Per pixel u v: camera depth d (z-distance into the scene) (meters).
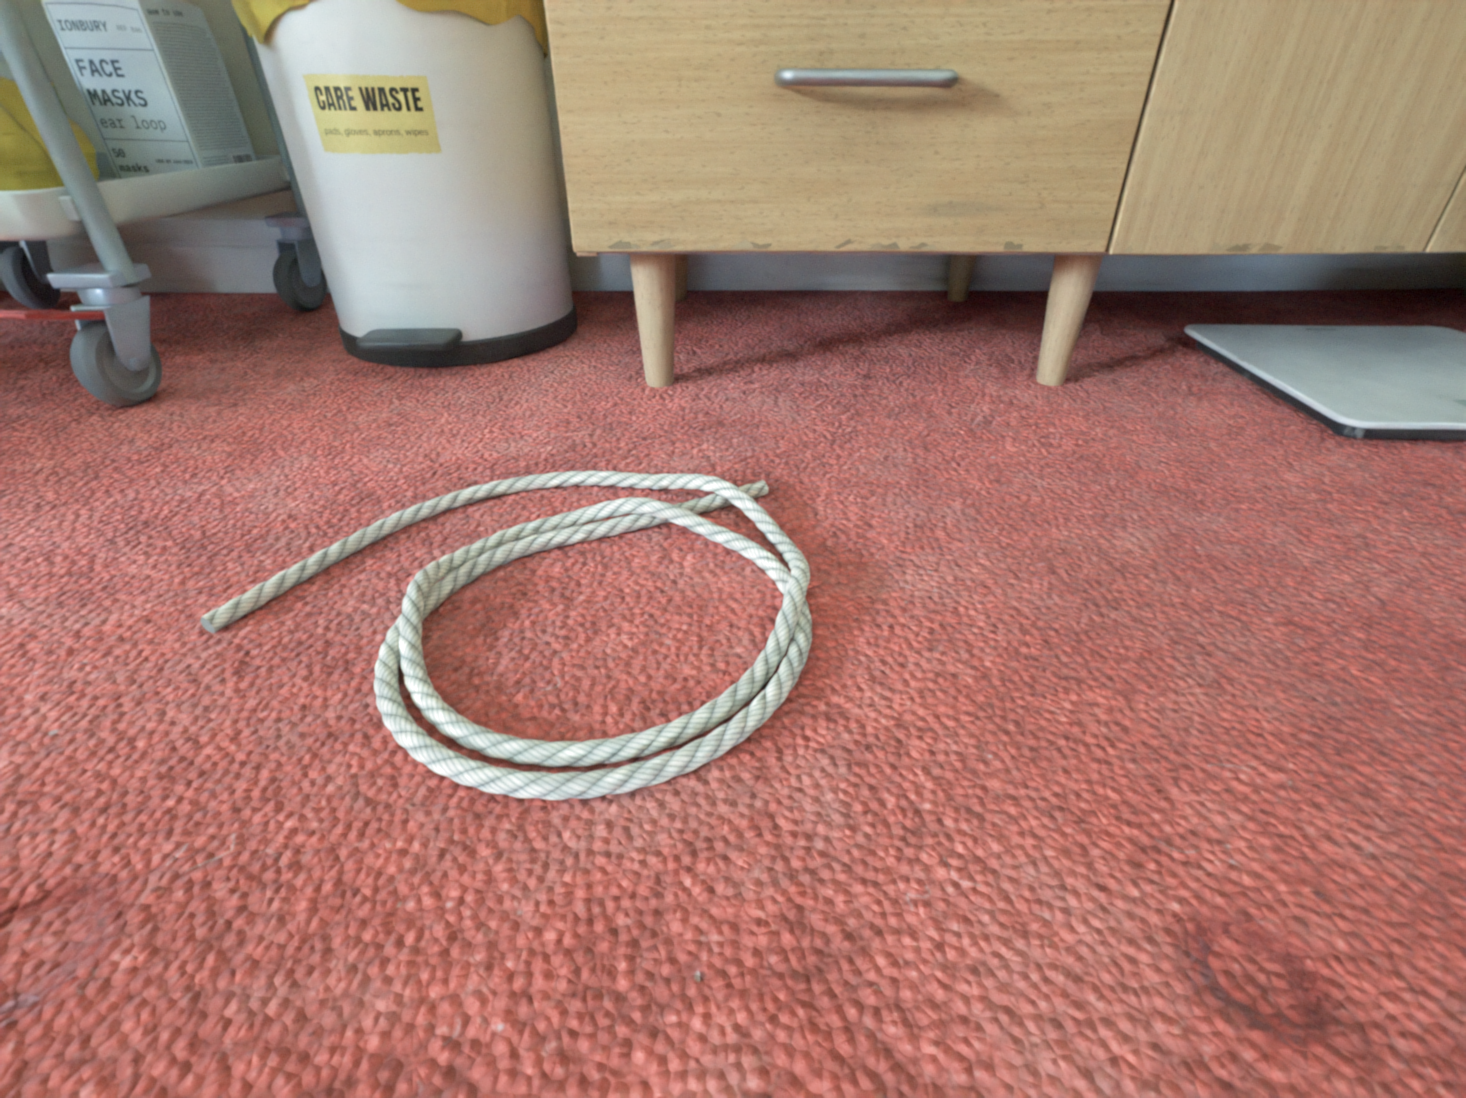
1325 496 0.533
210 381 0.728
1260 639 0.393
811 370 0.764
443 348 0.703
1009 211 0.589
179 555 0.457
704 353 0.810
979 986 0.239
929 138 0.559
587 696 0.353
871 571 0.447
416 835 0.286
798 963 0.245
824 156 0.563
